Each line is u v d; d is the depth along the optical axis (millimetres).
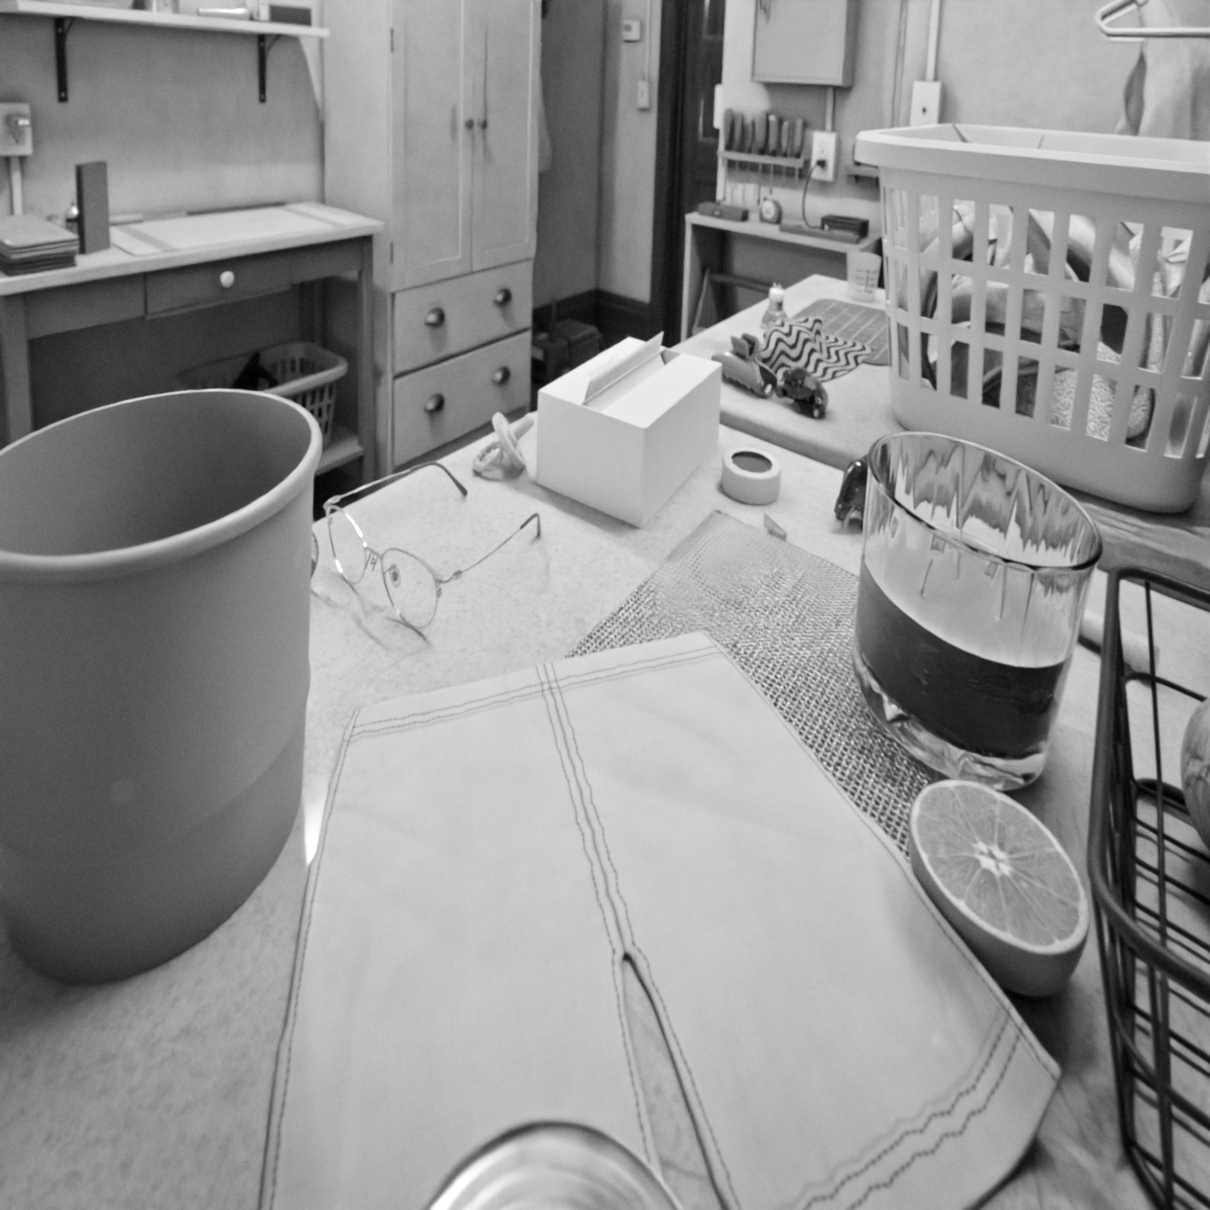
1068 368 713
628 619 499
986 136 1140
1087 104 1723
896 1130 258
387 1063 270
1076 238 808
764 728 417
